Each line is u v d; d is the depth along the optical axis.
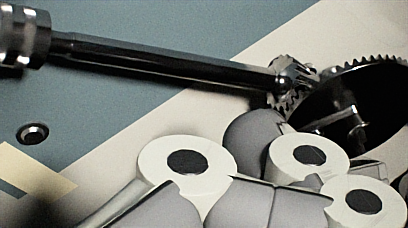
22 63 0.246
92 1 0.263
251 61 0.314
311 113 0.308
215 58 0.290
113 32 0.277
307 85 0.299
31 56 0.244
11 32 0.238
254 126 0.245
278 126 0.245
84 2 0.262
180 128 0.333
